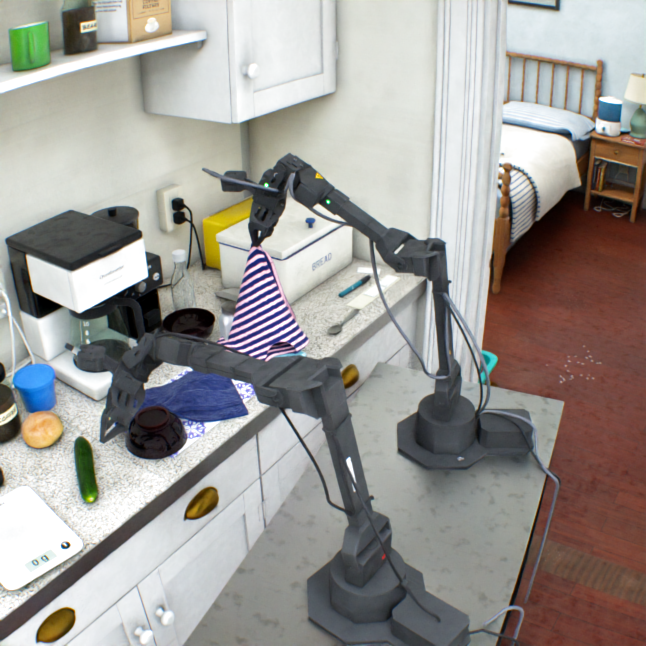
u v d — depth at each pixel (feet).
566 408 9.853
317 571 4.070
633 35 15.047
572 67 16.342
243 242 6.113
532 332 11.666
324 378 3.408
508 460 4.941
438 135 5.906
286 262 5.990
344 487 3.506
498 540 4.282
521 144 14.202
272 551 4.247
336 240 6.561
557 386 10.324
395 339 6.616
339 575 3.745
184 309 5.790
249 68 5.142
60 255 4.557
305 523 4.456
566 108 16.792
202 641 3.637
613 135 15.404
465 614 3.586
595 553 7.462
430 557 4.185
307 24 5.733
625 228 15.626
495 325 11.874
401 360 6.866
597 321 11.959
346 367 5.934
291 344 5.367
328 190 4.588
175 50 5.378
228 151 6.943
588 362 10.859
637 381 10.369
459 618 3.564
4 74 4.081
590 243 14.839
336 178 6.767
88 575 3.905
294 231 6.281
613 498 8.219
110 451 4.533
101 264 4.659
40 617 3.615
